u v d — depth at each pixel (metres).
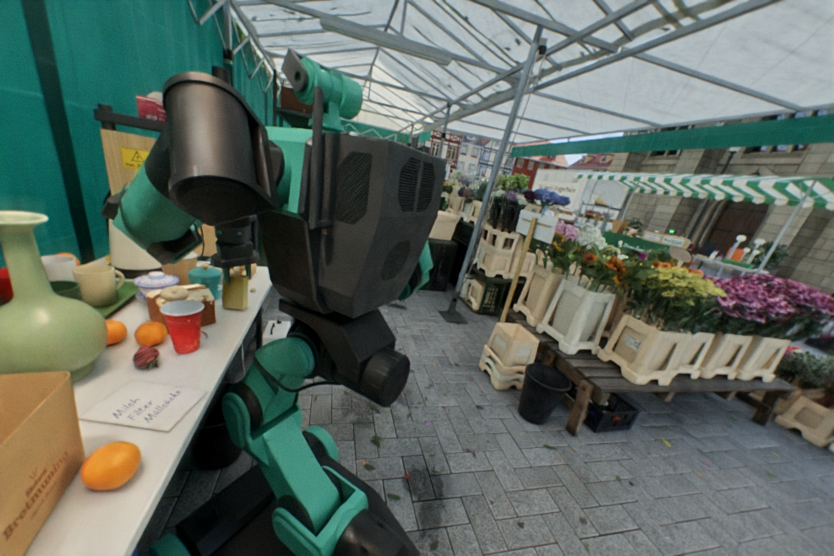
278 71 4.769
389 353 0.608
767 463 1.860
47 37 1.026
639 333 1.780
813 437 2.129
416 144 0.613
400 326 2.720
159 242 0.495
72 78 1.150
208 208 0.371
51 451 0.370
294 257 0.518
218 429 1.128
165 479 0.445
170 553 0.805
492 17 2.645
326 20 2.544
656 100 3.122
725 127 3.326
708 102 2.981
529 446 1.651
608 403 2.067
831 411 2.078
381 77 5.431
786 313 1.741
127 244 0.975
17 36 0.937
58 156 1.102
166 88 0.355
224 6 2.385
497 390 2.075
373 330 0.631
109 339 0.670
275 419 0.921
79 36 1.188
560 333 2.090
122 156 1.082
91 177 1.288
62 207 1.139
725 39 1.951
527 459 1.571
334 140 0.439
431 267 0.840
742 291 1.729
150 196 0.414
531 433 1.746
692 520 1.405
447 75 4.079
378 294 0.568
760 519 1.470
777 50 1.965
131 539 0.371
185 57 1.922
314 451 1.167
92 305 0.808
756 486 1.665
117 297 0.854
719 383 1.944
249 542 0.883
